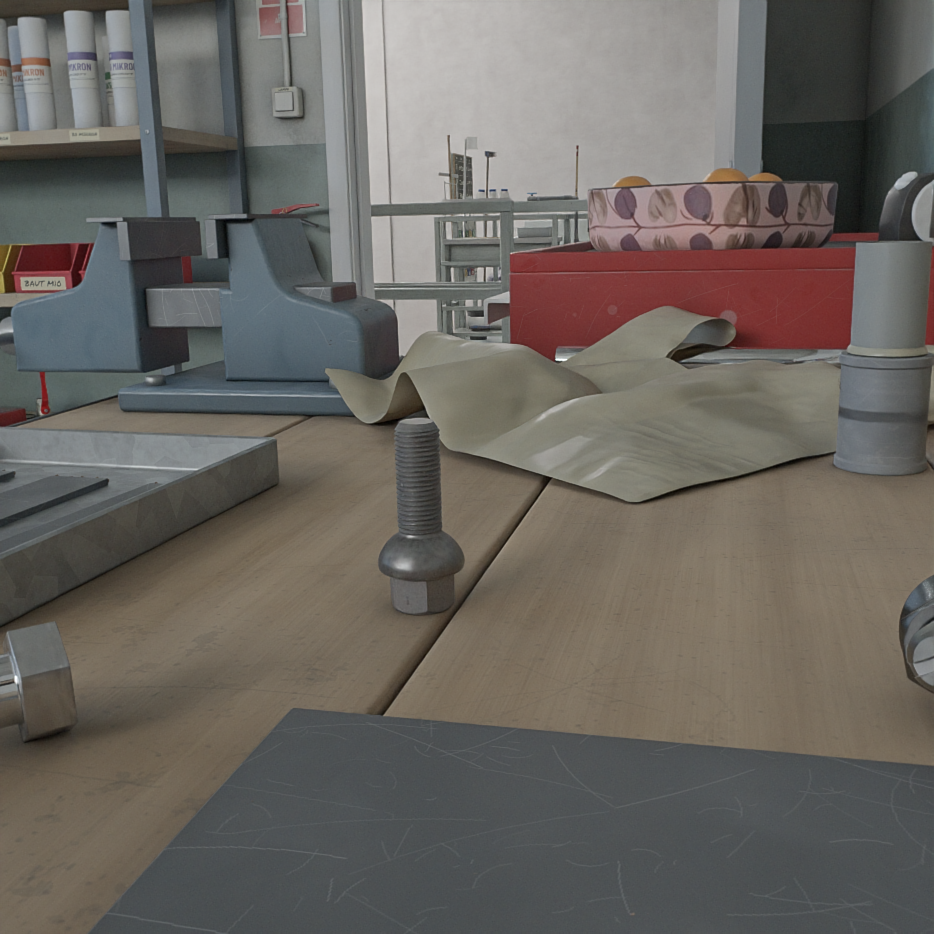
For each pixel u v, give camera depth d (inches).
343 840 7.98
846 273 33.64
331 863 7.69
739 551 14.96
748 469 19.30
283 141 106.96
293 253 28.79
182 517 16.38
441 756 9.20
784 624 12.25
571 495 18.23
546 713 10.18
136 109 95.01
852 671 10.95
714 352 32.91
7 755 9.60
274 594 13.66
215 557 15.25
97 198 113.18
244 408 26.78
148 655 11.79
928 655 9.26
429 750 9.31
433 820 8.21
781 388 23.68
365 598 13.43
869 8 91.97
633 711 10.17
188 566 14.87
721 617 12.51
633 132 558.83
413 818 8.25
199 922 7.07
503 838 7.95
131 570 14.76
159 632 12.46
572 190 572.84
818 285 33.91
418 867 7.62
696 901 7.17
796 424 22.11
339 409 26.18
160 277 29.76
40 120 96.81
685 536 15.73
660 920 6.98
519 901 7.21
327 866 7.66
